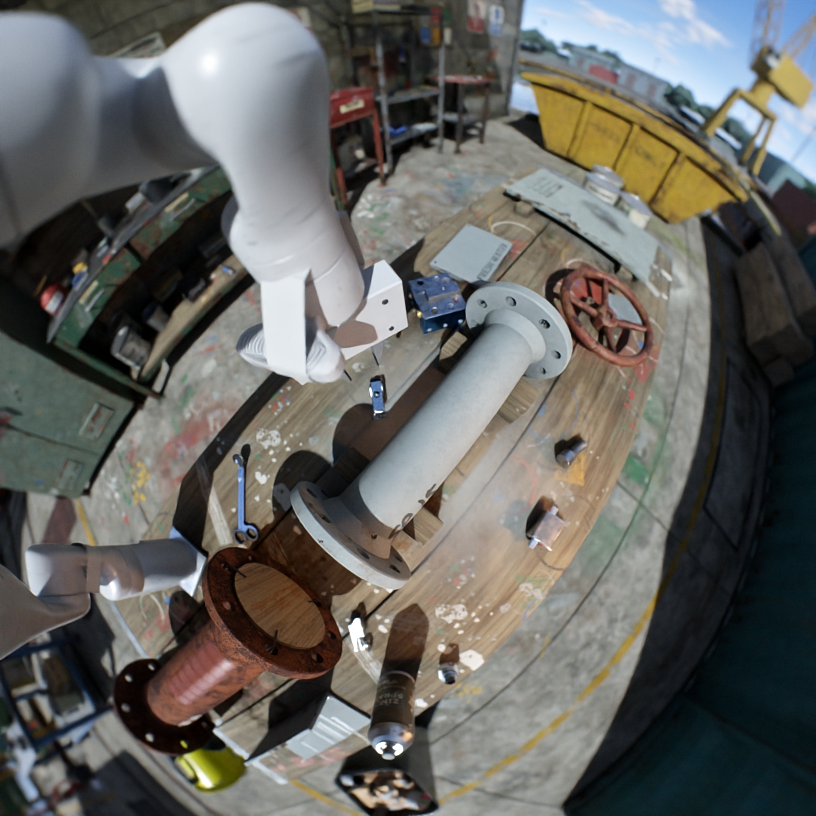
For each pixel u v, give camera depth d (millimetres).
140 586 256
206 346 1507
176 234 1319
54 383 733
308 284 164
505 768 516
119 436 1340
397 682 299
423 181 1965
